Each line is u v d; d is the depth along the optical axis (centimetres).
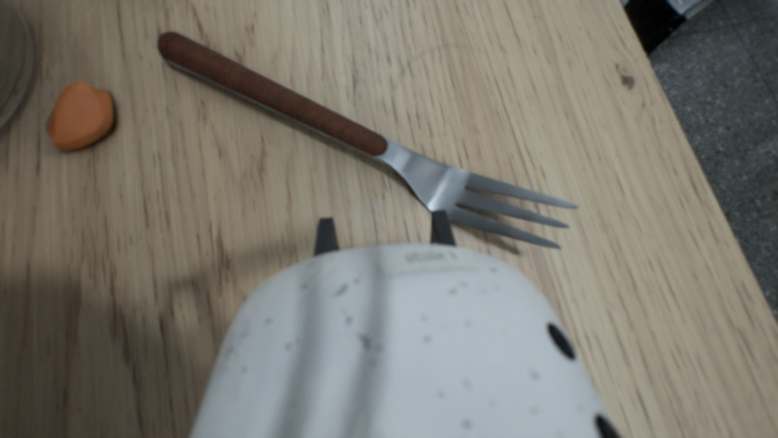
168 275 14.4
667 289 14.0
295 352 5.2
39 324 13.9
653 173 15.3
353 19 17.4
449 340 5.0
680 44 119.6
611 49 16.9
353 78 16.6
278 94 14.7
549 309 6.6
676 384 13.2
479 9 17.5
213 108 16.3
